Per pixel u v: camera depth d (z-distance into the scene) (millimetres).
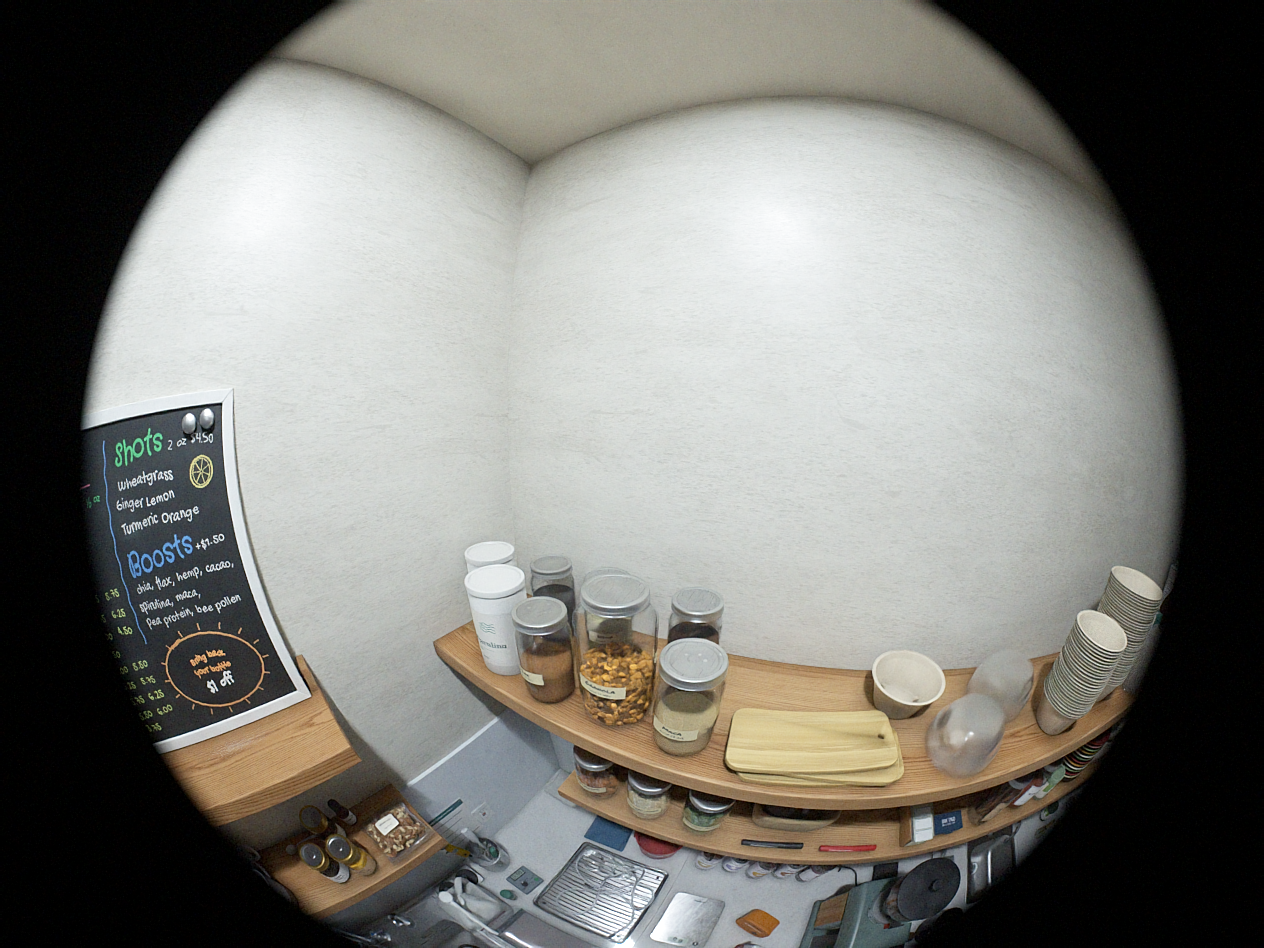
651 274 537
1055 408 211
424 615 535
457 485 620
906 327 359
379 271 384
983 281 258
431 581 558
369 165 268
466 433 633
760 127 373
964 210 231
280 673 206
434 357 536
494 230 594
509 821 624
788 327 450
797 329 445
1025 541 270
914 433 380
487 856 437
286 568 285
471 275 573
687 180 469
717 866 458
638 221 528
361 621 403
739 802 414
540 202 624
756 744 310
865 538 436
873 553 430
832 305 411
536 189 625
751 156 402
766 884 334
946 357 332
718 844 313
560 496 696
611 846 570
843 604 460
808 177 369
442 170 413
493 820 567
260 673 172
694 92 367
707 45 218
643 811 380
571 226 595
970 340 301
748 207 434
